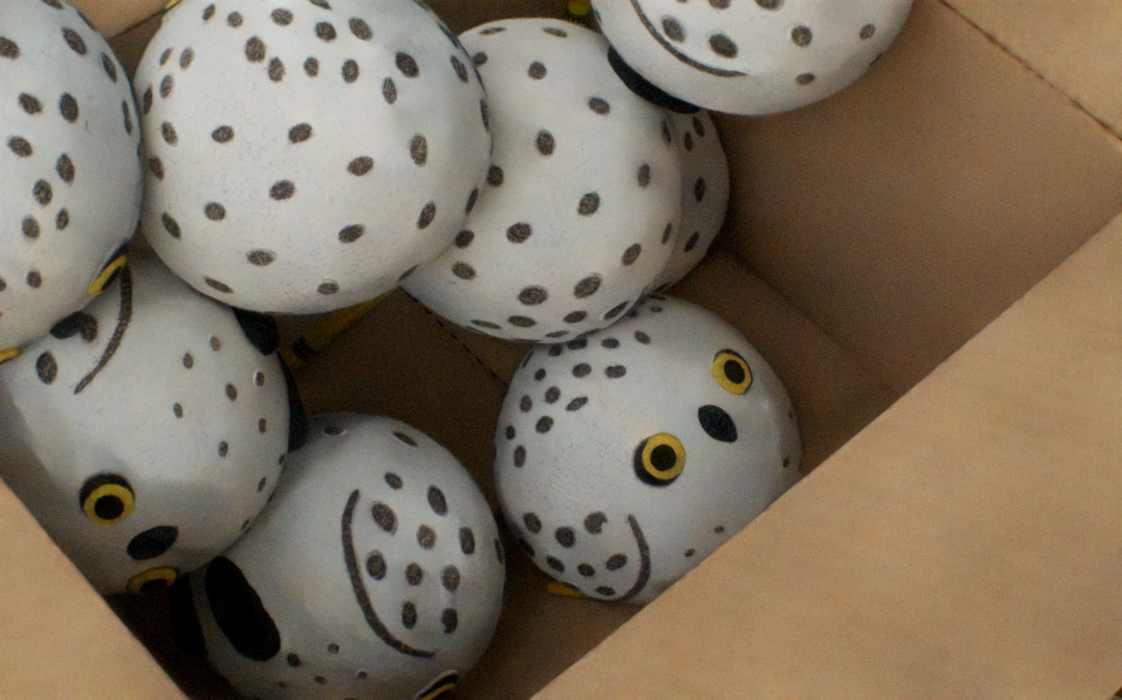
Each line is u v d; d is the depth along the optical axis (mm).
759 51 539
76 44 475
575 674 452
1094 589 417
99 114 473
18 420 515
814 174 689
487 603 598
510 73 573
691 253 692
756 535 475
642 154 578
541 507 614
